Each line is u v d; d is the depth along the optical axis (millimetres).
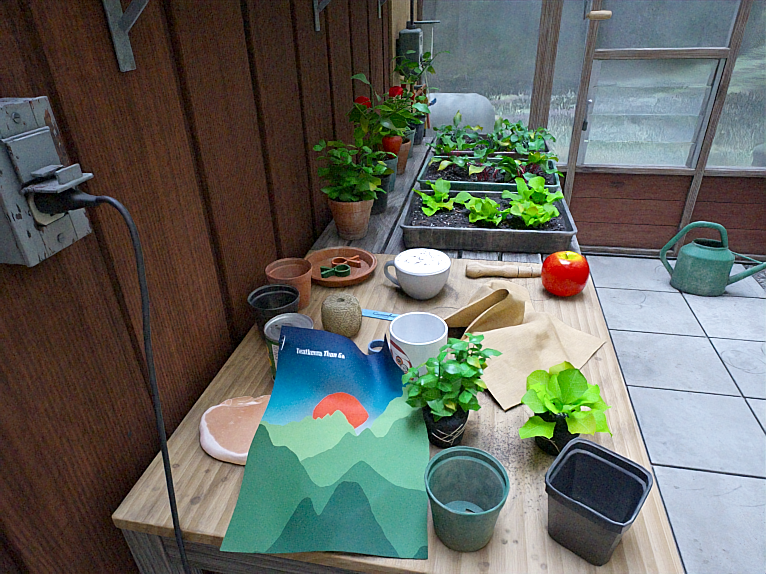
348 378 671
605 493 519
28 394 473
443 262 893
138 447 637
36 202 411
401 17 2046
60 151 436
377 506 528
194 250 728
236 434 621
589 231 2799
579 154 2601
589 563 488
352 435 613
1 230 404
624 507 507
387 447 594
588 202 2722
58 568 523
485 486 527
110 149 552
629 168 2579
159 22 615
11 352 452
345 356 680
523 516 533
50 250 433
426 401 582
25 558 482
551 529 503
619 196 2676
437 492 529
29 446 478
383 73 1889
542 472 581
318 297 937
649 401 1816
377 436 609
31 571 492
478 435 633
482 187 1313
